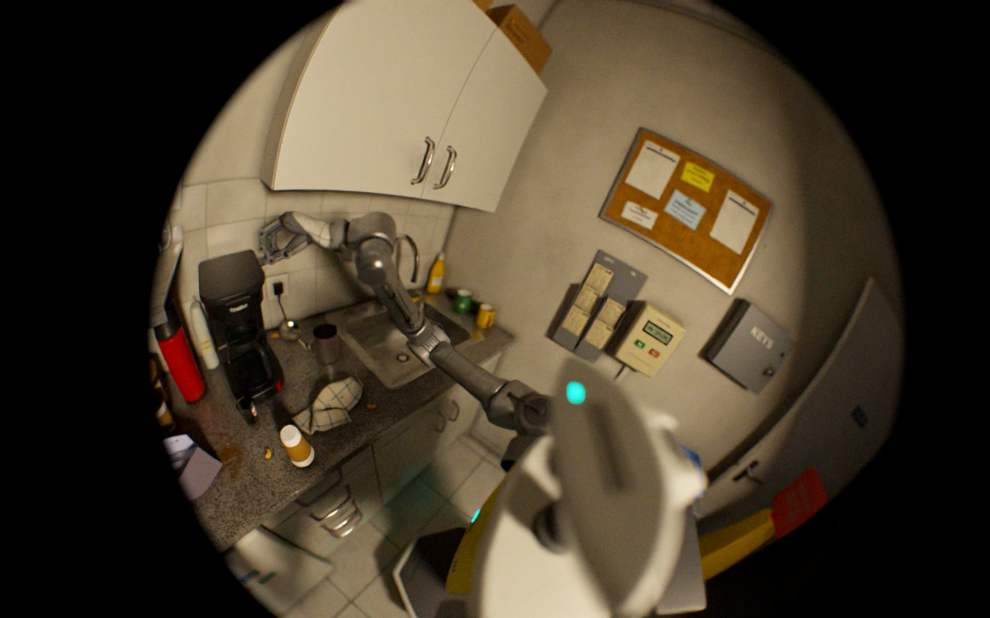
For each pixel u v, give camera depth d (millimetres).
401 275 1097
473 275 1238
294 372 525
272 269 504
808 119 309
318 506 437
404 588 550
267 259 268
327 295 767
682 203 738
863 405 397
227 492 182
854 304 453
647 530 90
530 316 1174
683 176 700
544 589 170
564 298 1077
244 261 332
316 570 426
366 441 499
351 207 669
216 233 269
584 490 116
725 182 632
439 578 648
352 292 878
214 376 324
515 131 761
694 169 670
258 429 341
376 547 780
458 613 147
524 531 227
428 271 1261
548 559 203
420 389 721
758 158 535
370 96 300
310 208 530
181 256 179
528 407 457
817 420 558
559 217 973
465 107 521
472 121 580
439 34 278
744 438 870
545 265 1066
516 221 1055
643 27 462
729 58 371
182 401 196
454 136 572
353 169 395
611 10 458
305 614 284
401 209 876
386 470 754
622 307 951
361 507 684
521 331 1219
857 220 340
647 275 899
